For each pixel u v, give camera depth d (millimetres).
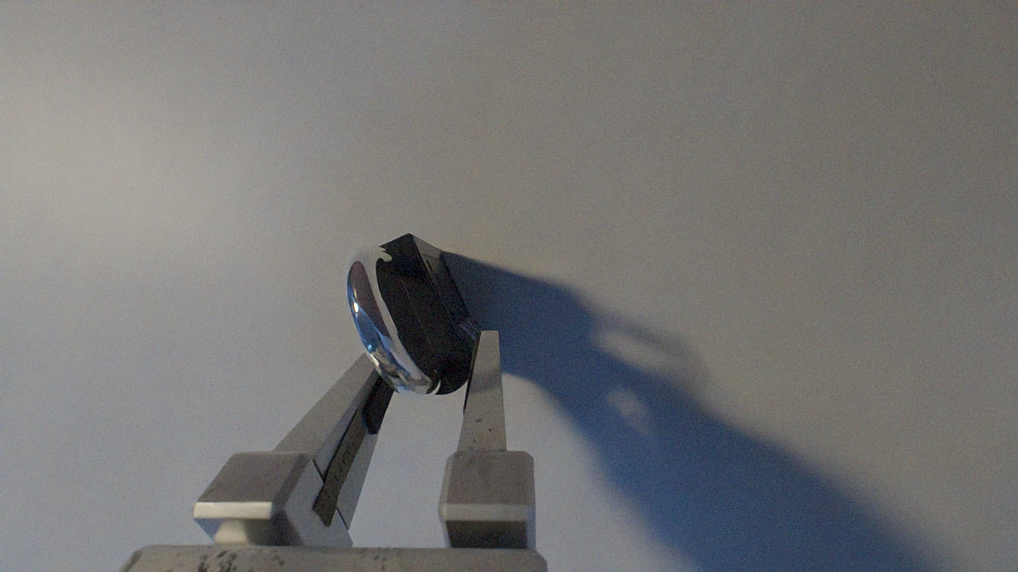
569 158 169
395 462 164
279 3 168
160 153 165
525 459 63
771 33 173
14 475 160
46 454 160
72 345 162
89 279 163
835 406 168
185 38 167
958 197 172
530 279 167
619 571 164
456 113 168
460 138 168
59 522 160
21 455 160
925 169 172
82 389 162
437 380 86
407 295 108
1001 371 170
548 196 168
